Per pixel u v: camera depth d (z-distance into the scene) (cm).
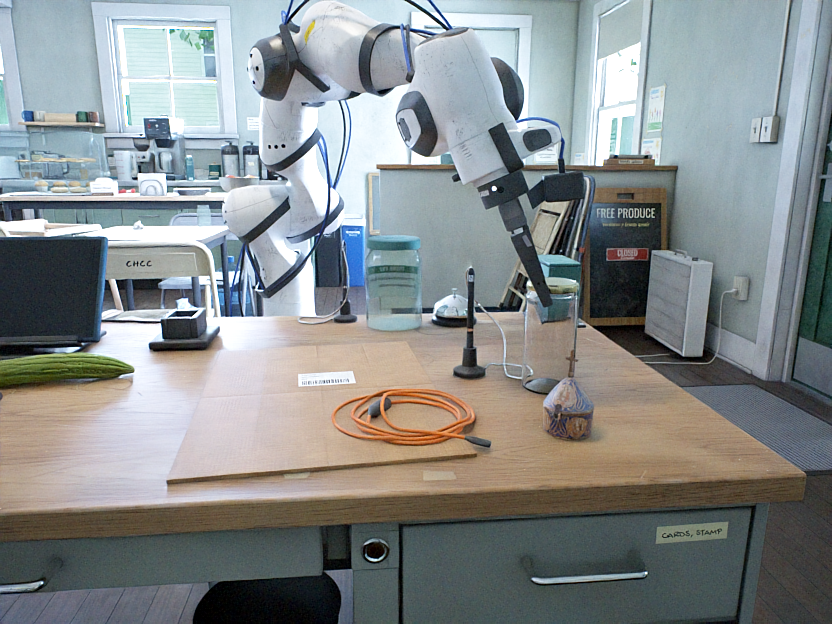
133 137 521.0
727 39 338.9
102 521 53.5
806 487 207.2
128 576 57.2
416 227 387.9
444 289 399.1
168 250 227.7
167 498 54.8
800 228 292.7
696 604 64.5
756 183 316.6
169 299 492.2
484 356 96.3
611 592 63.0
